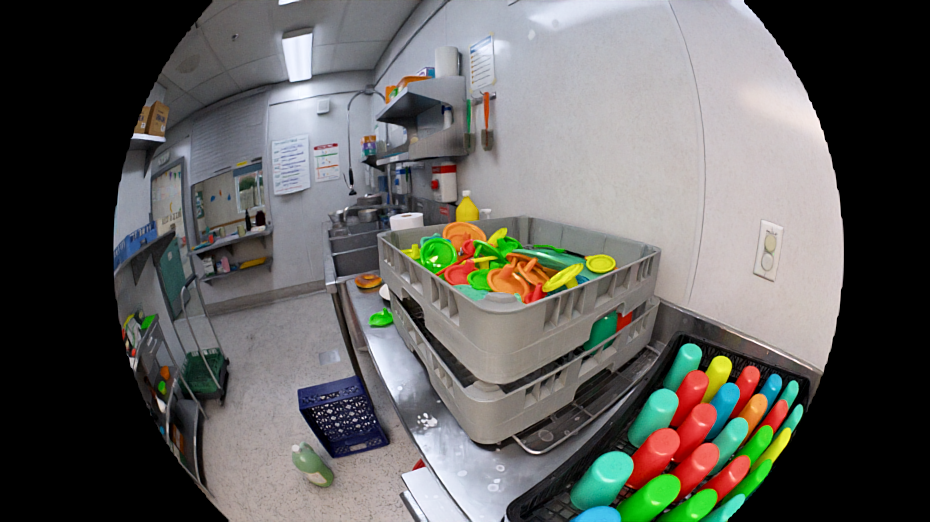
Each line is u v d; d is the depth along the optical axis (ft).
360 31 5.545
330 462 3.317
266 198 8.214
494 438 1.210
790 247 0.822
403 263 1.816
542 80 2.557
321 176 9.328
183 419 1.819
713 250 1.479
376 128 9.262
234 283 8.090
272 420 3.856
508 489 0.961
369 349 2.143
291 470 2.809
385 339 2.264
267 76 6.144
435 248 1.950
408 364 1.955
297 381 5.279
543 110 2.676
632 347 1.715
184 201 5.885
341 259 4.750
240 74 4.808
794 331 0.734
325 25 4.514
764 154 0.905
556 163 2.719
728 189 1.277
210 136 5.972
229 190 15.925
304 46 4.942
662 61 1.389
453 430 1.366
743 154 1.082
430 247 1.850
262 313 8.273
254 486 1.935
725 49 0.807
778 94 0.531
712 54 0.952
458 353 1.268
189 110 4.365
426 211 5.783
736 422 0.632
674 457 0.836
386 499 2.810
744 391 0.852
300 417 4.208
